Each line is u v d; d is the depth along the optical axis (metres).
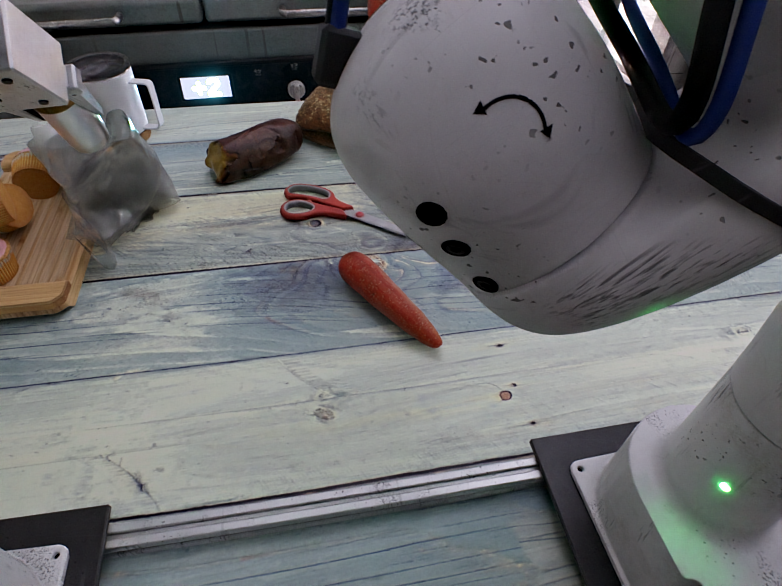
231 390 0.511
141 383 0.512
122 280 0.608
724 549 0.326
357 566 0.405
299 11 1.005
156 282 0.608
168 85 1.080
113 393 0.503
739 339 0.584
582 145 0.125
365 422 0.493
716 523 0.328
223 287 0.607
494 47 0.113
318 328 0.570
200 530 0.399
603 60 0.124
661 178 0.144
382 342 0.561
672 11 0.126
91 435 0.471
